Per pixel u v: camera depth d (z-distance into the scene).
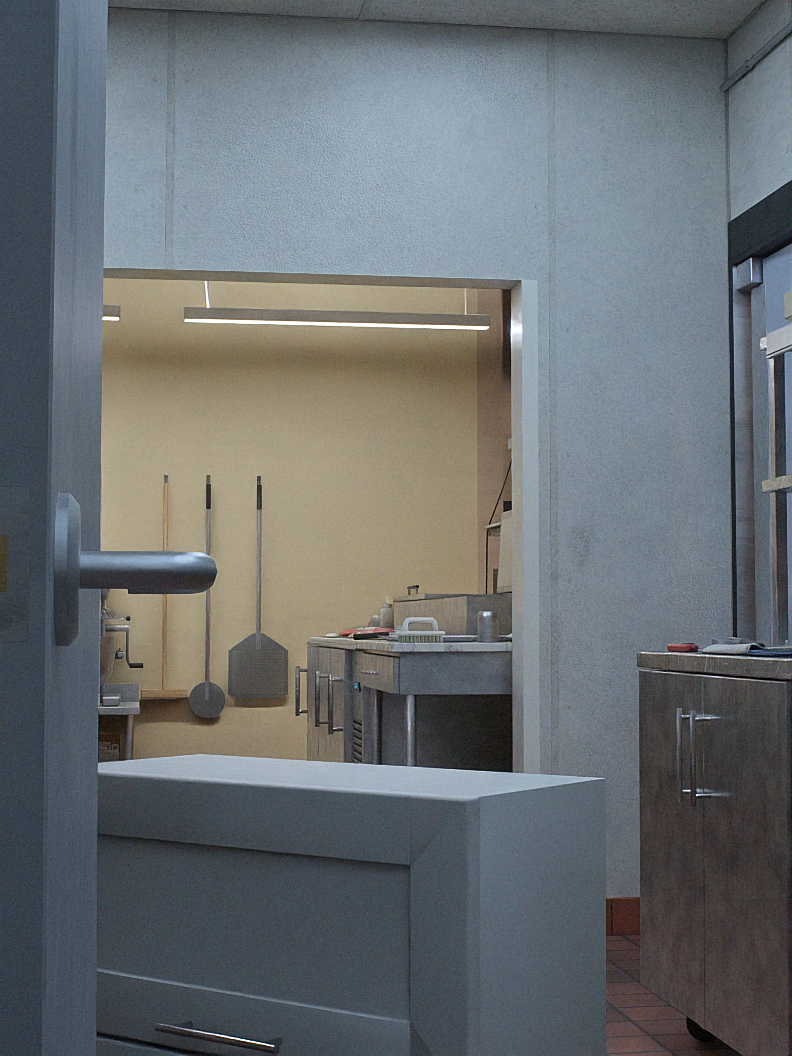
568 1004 2.309
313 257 5.420
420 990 2.156
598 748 5.454
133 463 9.532
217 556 9.568
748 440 5.540
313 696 8.123
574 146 5.567
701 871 3.656
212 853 2.379
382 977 2.199
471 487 9.800
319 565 9.647
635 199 5.586
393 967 2.190
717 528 5.556
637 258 5.574
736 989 3.432
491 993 2.157
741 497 5.525
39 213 0.679
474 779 2.392
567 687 5.452
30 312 0.676
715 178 5.630
